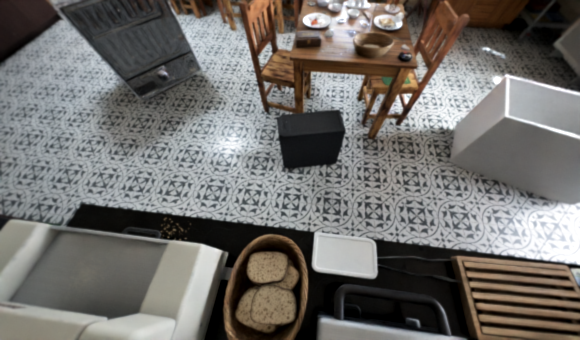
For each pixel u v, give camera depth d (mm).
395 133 1922
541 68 2372
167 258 420
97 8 1504
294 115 1429
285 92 2209
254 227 633
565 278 541
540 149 1317
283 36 2745
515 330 480
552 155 1313
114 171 1745
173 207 1584
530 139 1296
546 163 1373
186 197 1624
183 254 424
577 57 2179
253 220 1529
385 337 392
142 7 1665
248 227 633
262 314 456
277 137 1910
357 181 1680
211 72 2385
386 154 1808
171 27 1888
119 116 2056
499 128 1328
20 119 2047
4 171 1754
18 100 2181
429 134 1913
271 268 508
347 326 402
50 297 427
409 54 1225
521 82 1424
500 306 502
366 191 1636
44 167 1770
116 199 1620
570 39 2256
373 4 1587
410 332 399
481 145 1483
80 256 465
